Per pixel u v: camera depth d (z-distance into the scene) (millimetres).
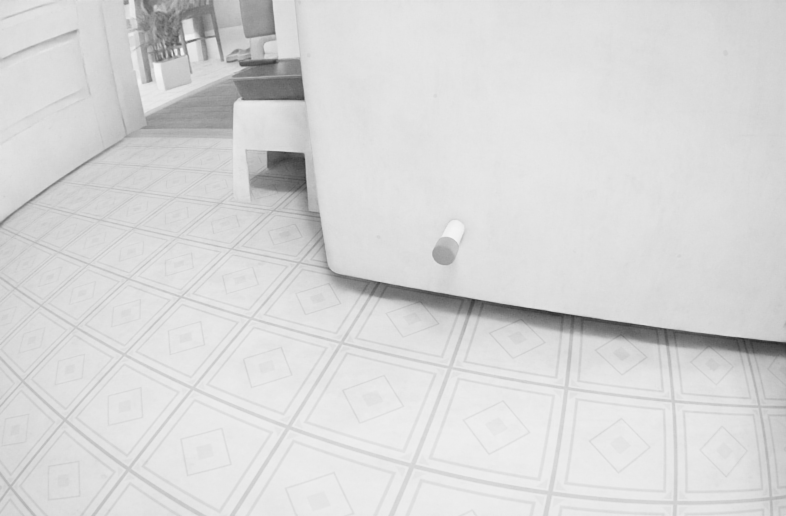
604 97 403
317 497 404
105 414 481
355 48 470
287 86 827
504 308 640
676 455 390
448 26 423
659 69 364
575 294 536
